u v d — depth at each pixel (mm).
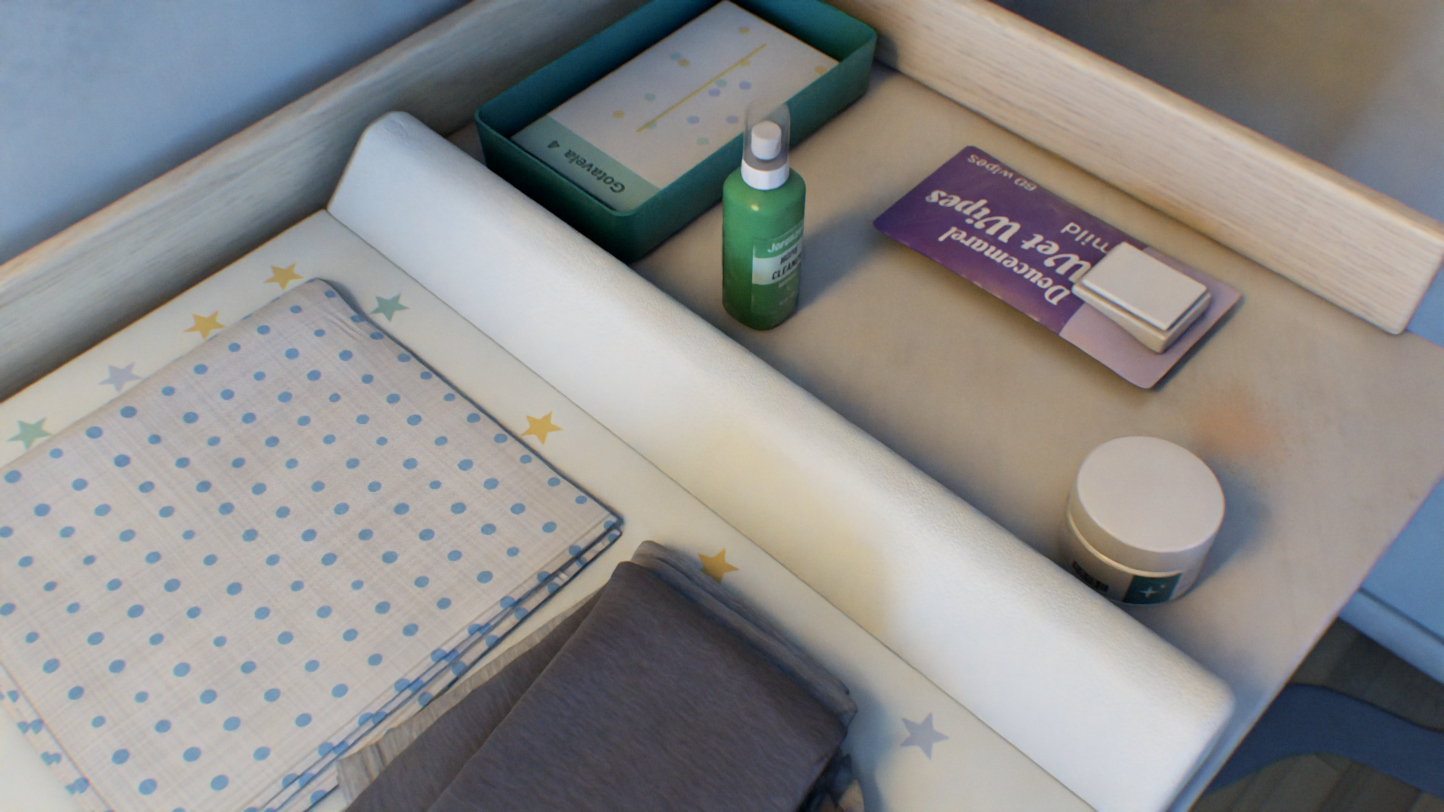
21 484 683
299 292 767
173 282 797
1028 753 605
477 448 705
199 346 744
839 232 842
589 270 737
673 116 876
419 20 881
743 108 880
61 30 709
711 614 604
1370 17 1247
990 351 780
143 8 736
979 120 906
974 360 776
